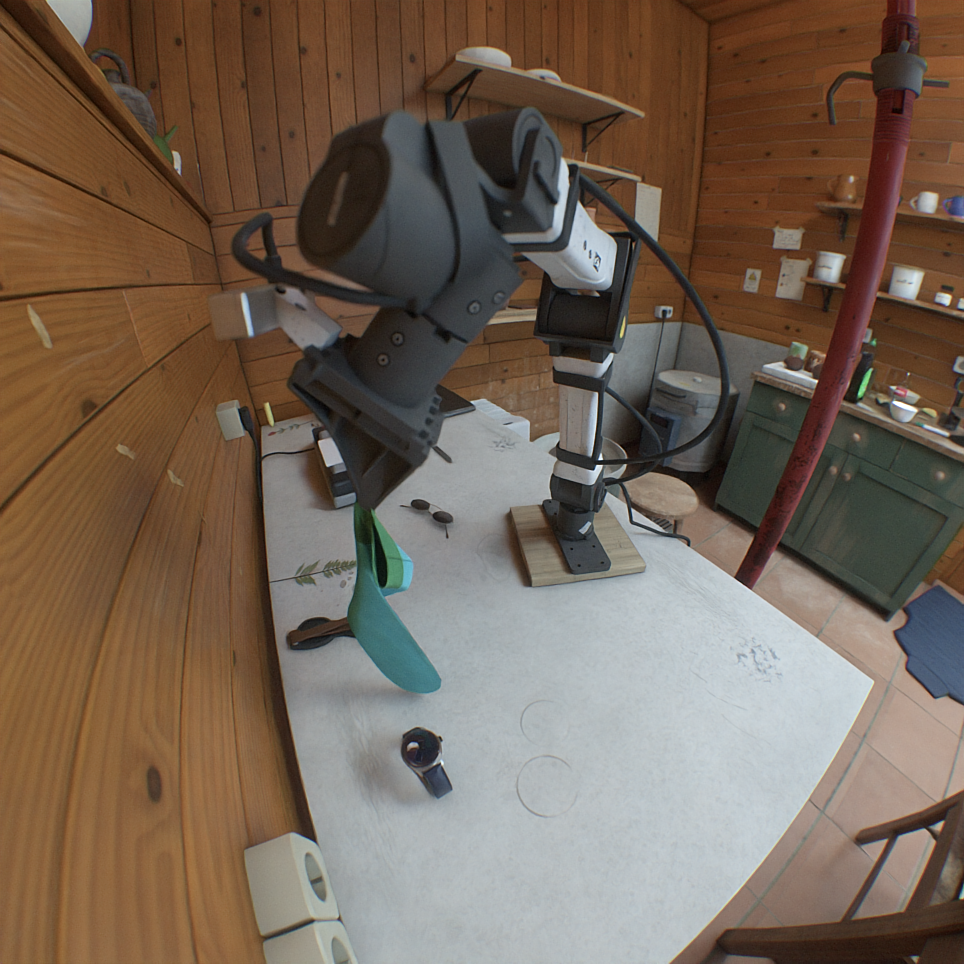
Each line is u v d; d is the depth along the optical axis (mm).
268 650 507
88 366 210
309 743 374
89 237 217
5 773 69
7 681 87
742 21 1110
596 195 228
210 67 682
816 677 404
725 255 1839
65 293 187
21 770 76
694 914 221
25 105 109
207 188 871
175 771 173
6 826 59
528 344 1769
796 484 587
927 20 530
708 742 360
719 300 1979
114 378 252
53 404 163
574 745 375
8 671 90
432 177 137
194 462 438
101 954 60
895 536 1114
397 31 853
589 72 1197
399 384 212
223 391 756
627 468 2339
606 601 553
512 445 1008
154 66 602
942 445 893
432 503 785
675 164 1640
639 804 315
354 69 874
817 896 537
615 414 2316
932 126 751
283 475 902
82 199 201
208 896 135
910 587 1077
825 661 421
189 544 346
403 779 347
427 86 976
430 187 129
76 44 131
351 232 120
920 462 981
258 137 865
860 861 569
